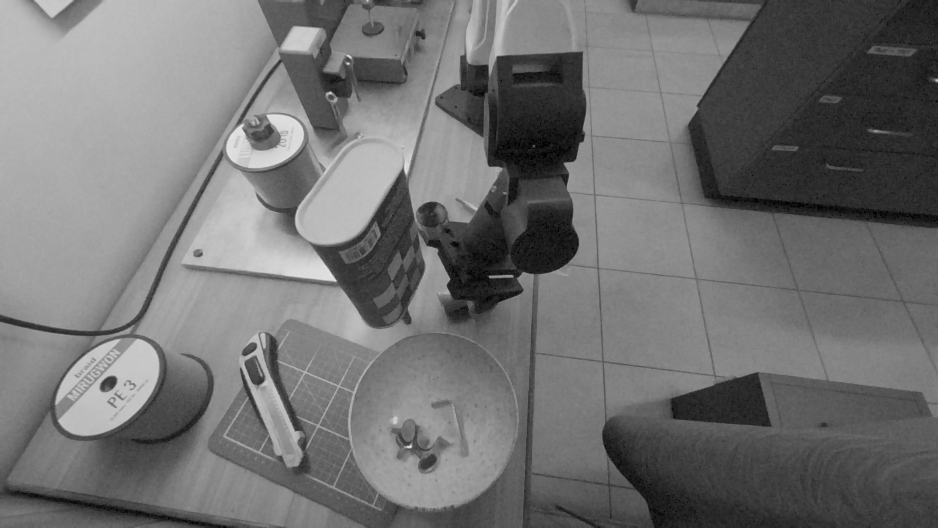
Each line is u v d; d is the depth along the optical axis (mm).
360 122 662
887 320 1383
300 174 487
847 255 1518
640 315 1400
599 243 1555
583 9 2419
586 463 1164
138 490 403
